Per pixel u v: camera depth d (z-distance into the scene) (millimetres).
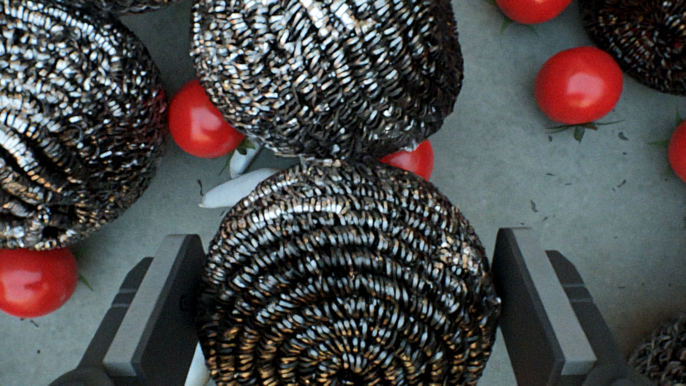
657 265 168
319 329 91
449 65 116
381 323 94
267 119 112
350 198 99
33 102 108
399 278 90
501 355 168
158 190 174
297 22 99
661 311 167
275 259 91
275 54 101
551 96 152
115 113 125
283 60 101
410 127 113
